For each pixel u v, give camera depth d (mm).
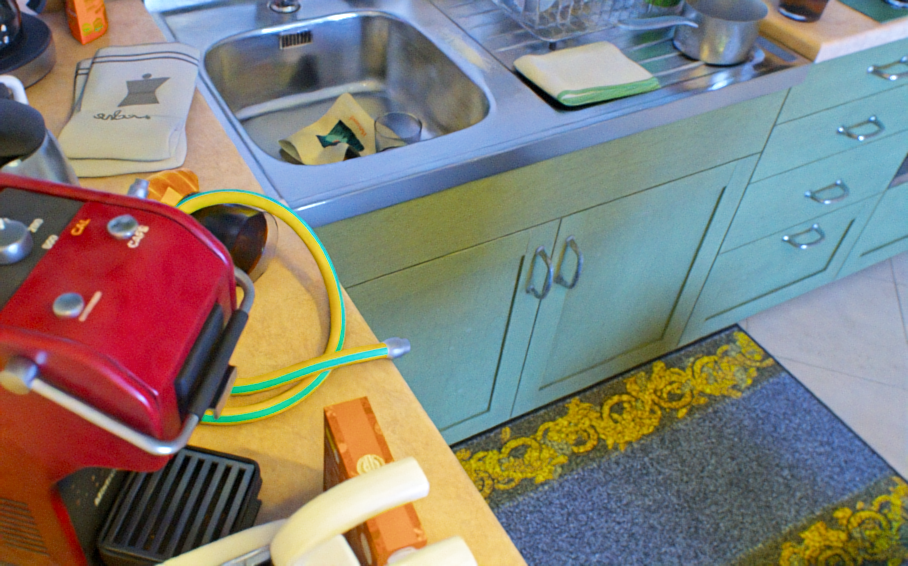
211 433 789
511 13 1488
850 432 1923
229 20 1464
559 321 1645
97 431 507
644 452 1862
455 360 1555
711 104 1367
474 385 1648
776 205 1747
